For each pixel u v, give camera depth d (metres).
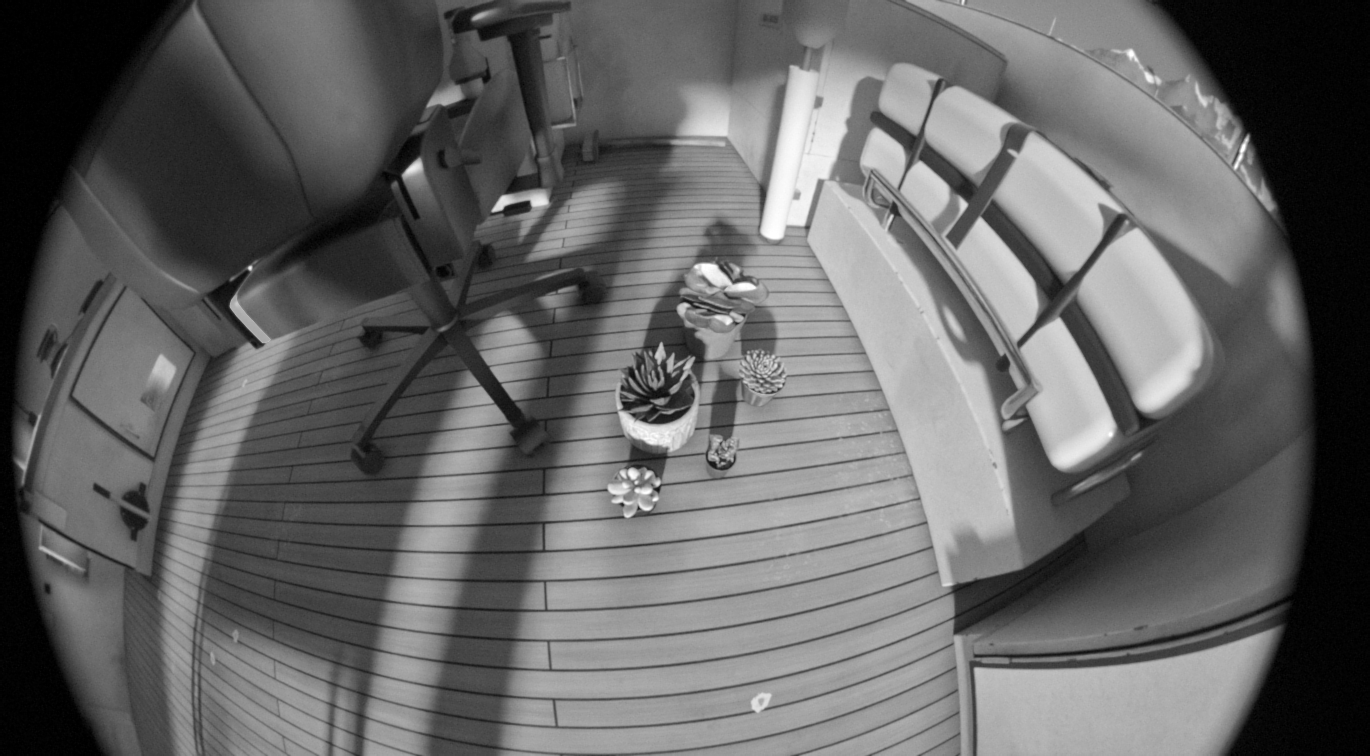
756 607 0.559
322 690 0.425
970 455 0.489
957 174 0.392
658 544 0.611
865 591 0.561
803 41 0.464
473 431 0.709
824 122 0.714
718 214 1.056
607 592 0.573
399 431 0.709
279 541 0.567
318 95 0.107
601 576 0.585
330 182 0.179
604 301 0.868
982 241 0.387
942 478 0.564
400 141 0.193
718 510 0.637
